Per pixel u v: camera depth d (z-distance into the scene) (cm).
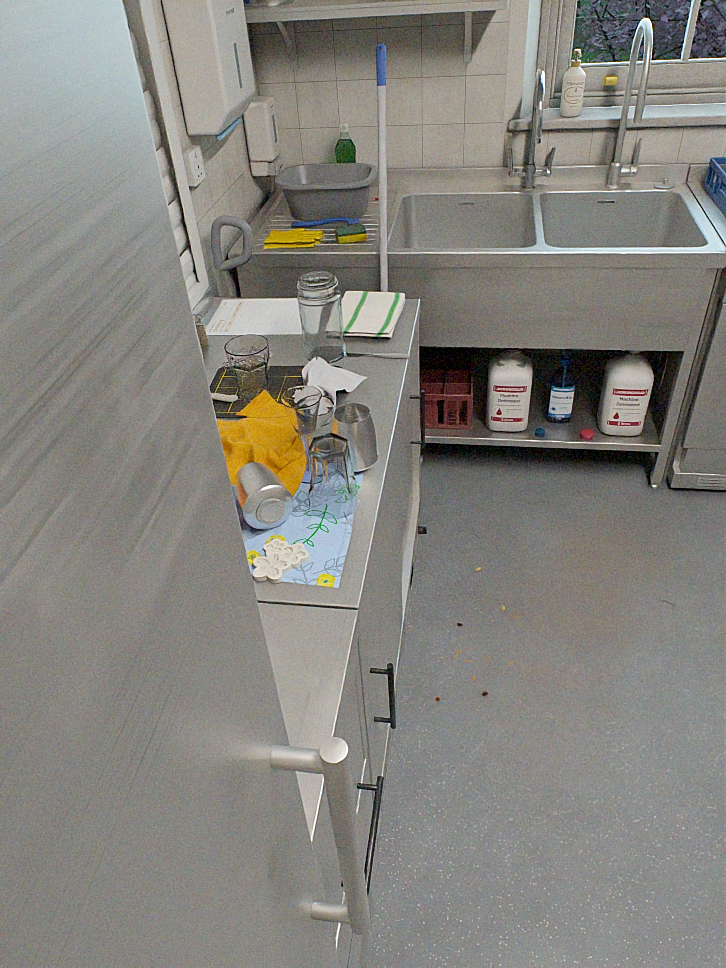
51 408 24.5
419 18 236.1
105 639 29.0
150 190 30.9
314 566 117.9
